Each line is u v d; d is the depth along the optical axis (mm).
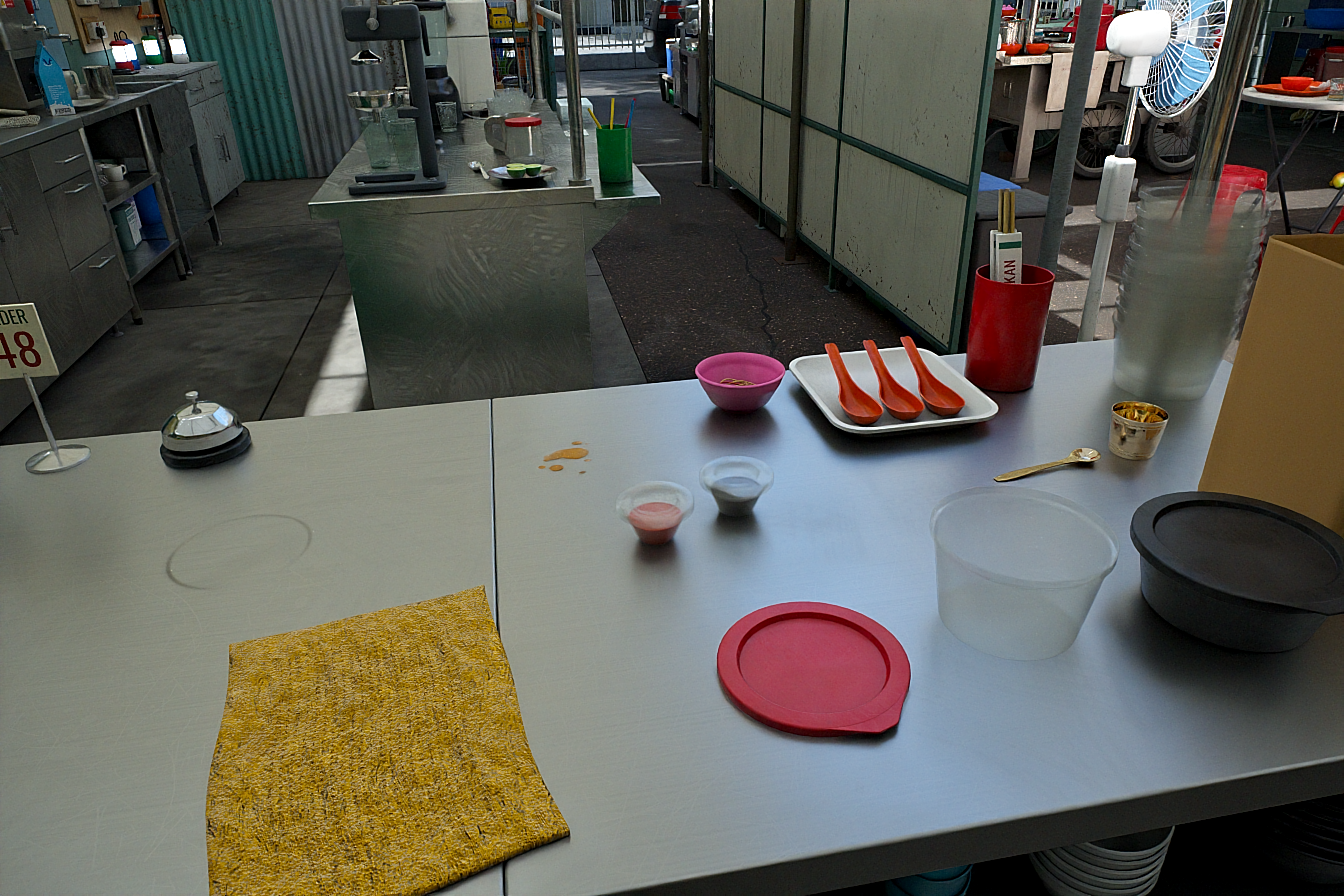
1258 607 610
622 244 4934
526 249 2177
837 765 564
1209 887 866
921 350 1117
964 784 549
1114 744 574
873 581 733
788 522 815
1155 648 654
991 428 972
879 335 3614
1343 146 7022
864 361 1113
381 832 523
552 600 720
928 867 531
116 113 3829
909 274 3311
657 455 935
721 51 5634
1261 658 642
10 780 568
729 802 541
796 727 585
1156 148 6519
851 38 3606
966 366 1079
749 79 5090
